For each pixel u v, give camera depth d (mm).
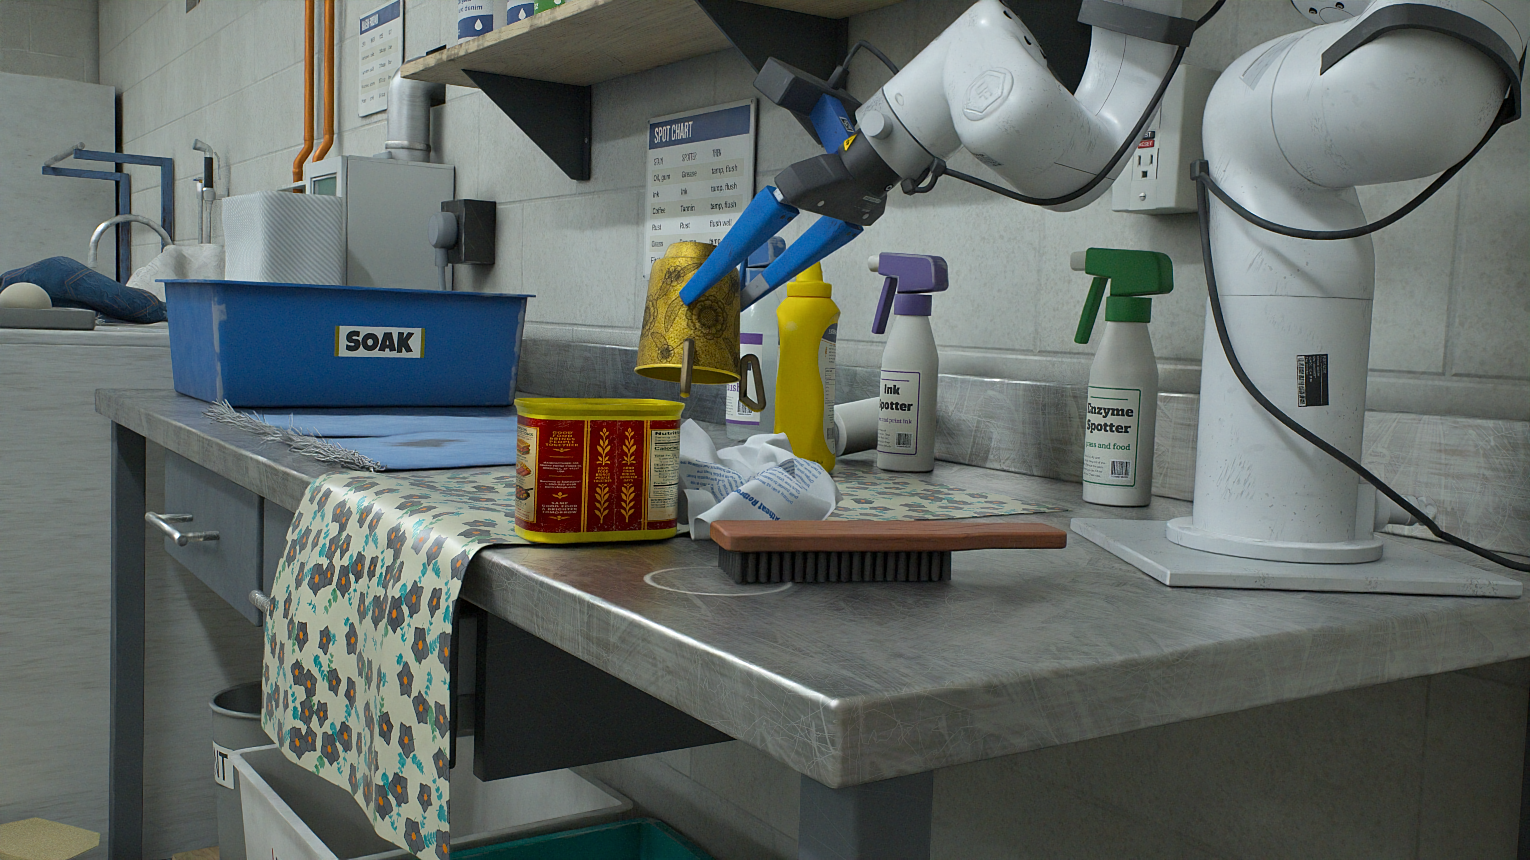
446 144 2608
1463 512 960
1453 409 981
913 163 1031
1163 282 1084
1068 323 1286
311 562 998
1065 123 947
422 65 2020
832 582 738
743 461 980
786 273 1155
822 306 1217
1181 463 1159
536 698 917
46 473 2033
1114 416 1096
